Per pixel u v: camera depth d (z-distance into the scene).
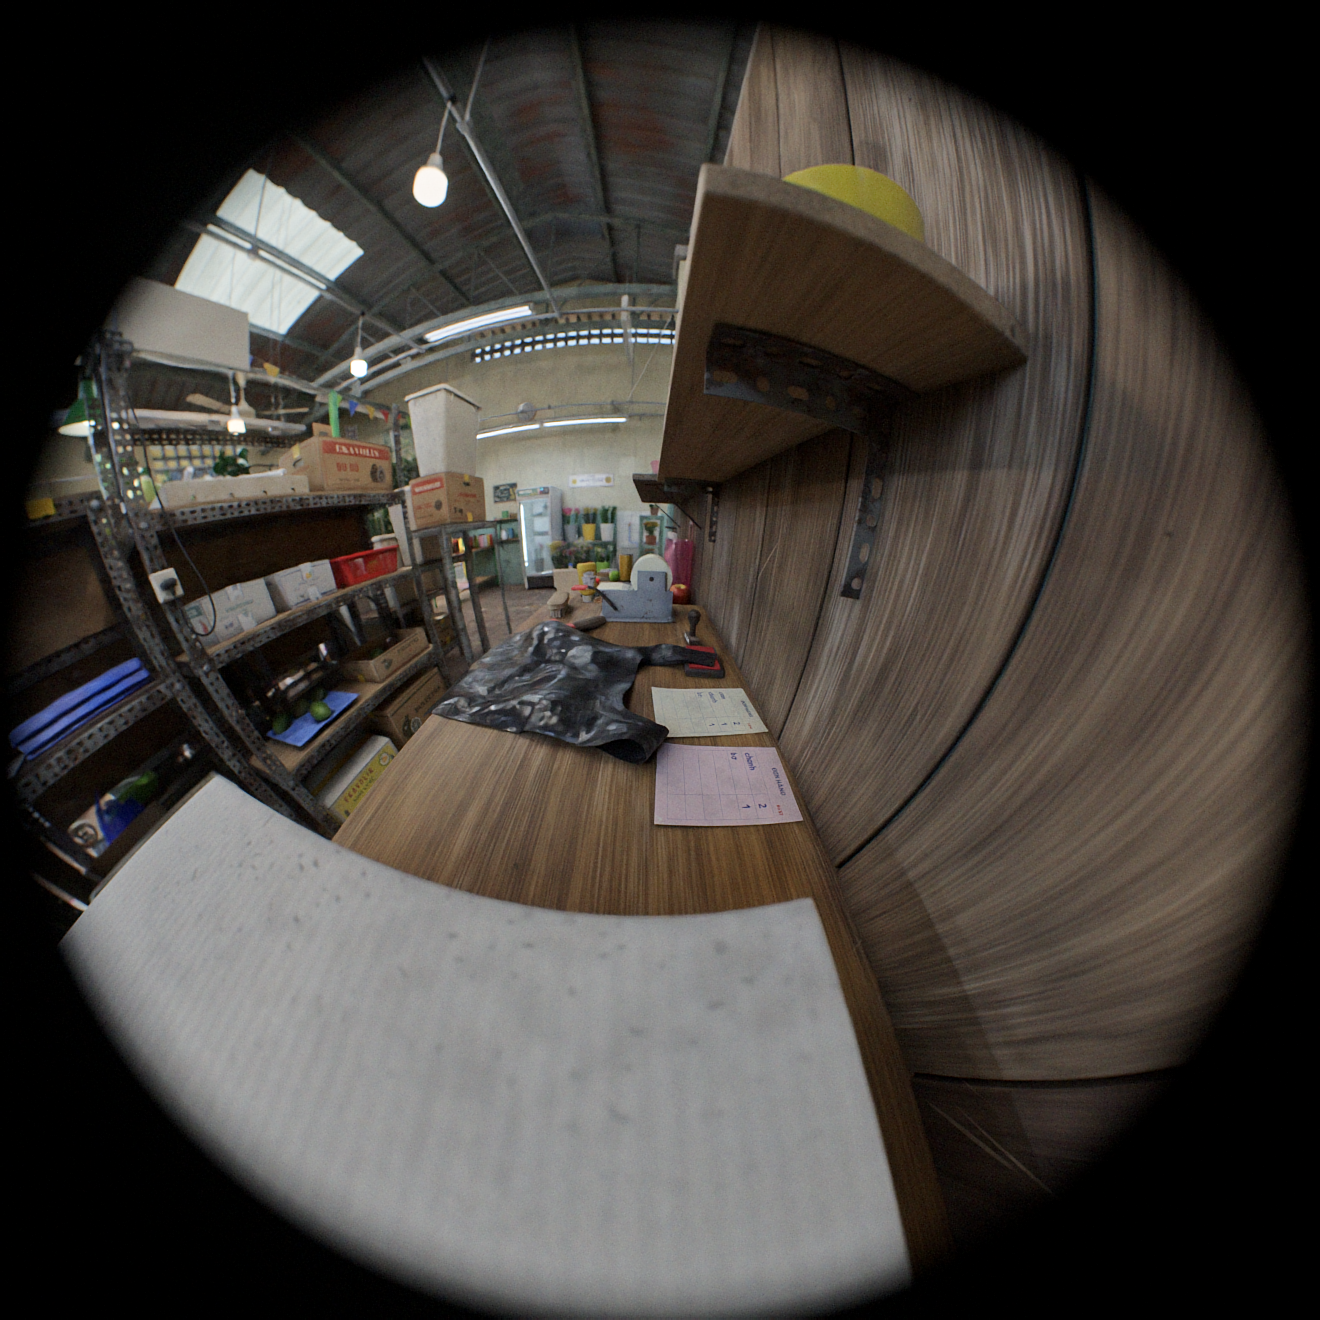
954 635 0.101
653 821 0.232
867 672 0.176
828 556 0.218
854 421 0.118
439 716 0.329
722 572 0.597
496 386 2.860
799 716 0.277
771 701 0.350
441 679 1.259
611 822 0.228
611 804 0.245
